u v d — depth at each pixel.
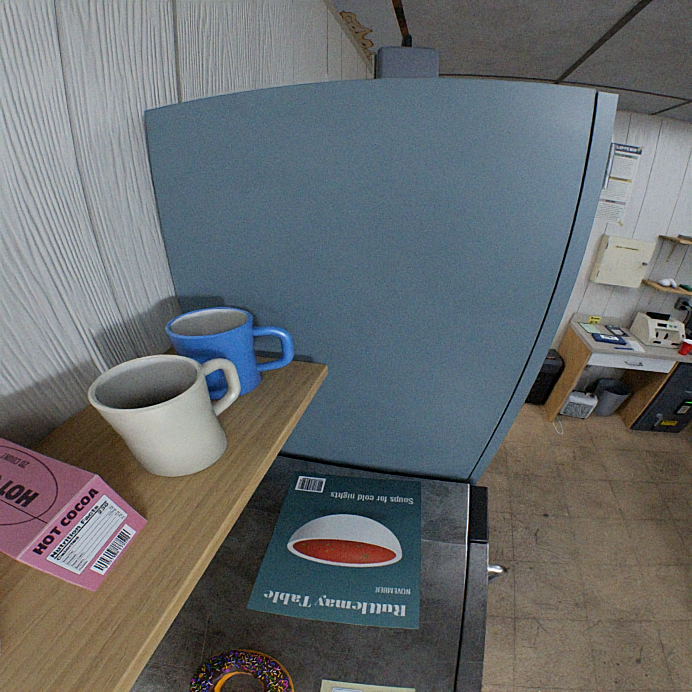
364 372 0.435
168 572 0.166
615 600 0.940
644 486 1.494
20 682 0.087
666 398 1.733
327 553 0.393
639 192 1.467
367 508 0.467
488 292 0.333
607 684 0.641
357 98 0.244
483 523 0.435
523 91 0.208
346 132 0.266
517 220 0.281
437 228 0.306
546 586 1.059
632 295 1.837
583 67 0.837
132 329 0.380
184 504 0.219
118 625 0.128
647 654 0.706
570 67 0.856
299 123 0.268
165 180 0.331
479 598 0.323
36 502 0.136
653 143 1.280
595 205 0.254
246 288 0.398
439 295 0.348
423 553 0.393
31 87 0.177
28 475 0.152
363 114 0.252
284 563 0.377
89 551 0.147
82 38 0.189
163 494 0.225
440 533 0.422
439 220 0.300
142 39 0.243
